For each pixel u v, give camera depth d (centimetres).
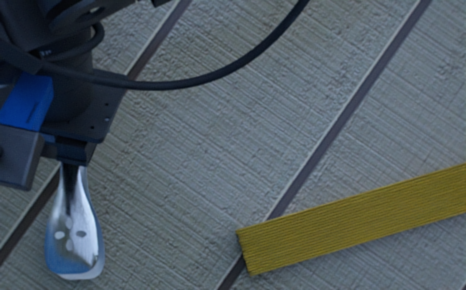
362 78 110.1
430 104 109.9
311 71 110.1
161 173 109.1
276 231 106.6
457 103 109.9
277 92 109.9
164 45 110.3
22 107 88.6
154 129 109.5
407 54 110.3
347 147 109.5
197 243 108.5
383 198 106.9
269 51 110.3
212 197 109.0
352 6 110.8
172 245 108.5
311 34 110.5
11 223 108.6
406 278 108.3
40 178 109.0
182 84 92.1
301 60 110.2
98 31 90.8
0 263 108.3
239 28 110.5
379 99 109.9
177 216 108.8
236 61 92.9
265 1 110.8
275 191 109.0
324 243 106.5
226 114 109.7
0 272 108.2
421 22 110.6
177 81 92.1
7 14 85.6
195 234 108.6
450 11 110.8
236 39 110.4
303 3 91.0
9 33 85.5
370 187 109.1
